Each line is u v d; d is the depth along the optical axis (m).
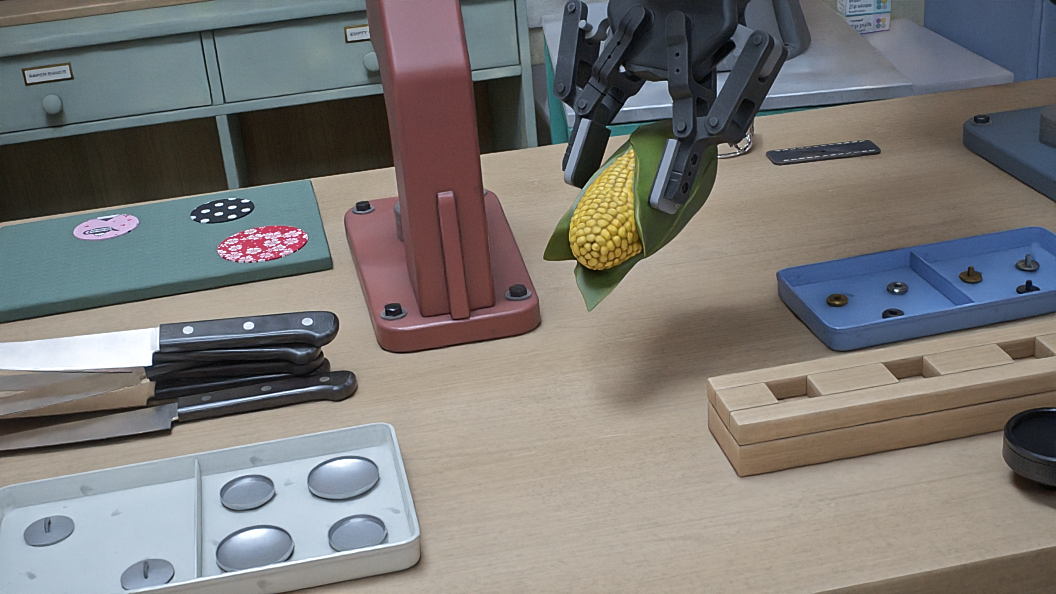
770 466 0.704
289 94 2.319
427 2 0.813
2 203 2.730
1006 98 1.215
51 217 1.135
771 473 0.706
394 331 0.855
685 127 0.733
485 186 1.117
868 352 0.747
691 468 0.716
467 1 2.303
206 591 0.636
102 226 1.068
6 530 0.707
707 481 0.704
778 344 0.832
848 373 0.728
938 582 0.628
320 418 0.795
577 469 0.724
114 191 2.763
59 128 2.263
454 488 0.717
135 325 0.930
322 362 0.838
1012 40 2.592
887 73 1.477
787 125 1.194
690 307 0.887
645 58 0.757
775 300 0.887
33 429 0.799
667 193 0.740
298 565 0.639
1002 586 0.636
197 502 0.697
